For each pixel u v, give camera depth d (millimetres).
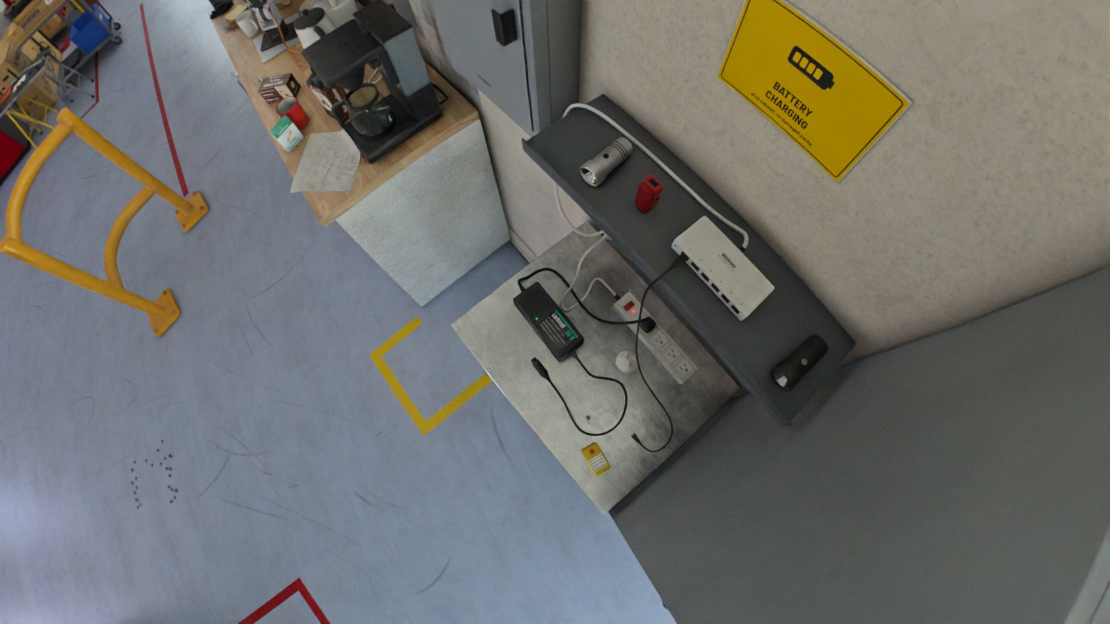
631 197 641
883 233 421
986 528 169
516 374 1029
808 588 261
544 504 1769
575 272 1102
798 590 268
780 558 325
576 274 1024
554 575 1679
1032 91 200
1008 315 296
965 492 205
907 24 255
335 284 2073
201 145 2412
